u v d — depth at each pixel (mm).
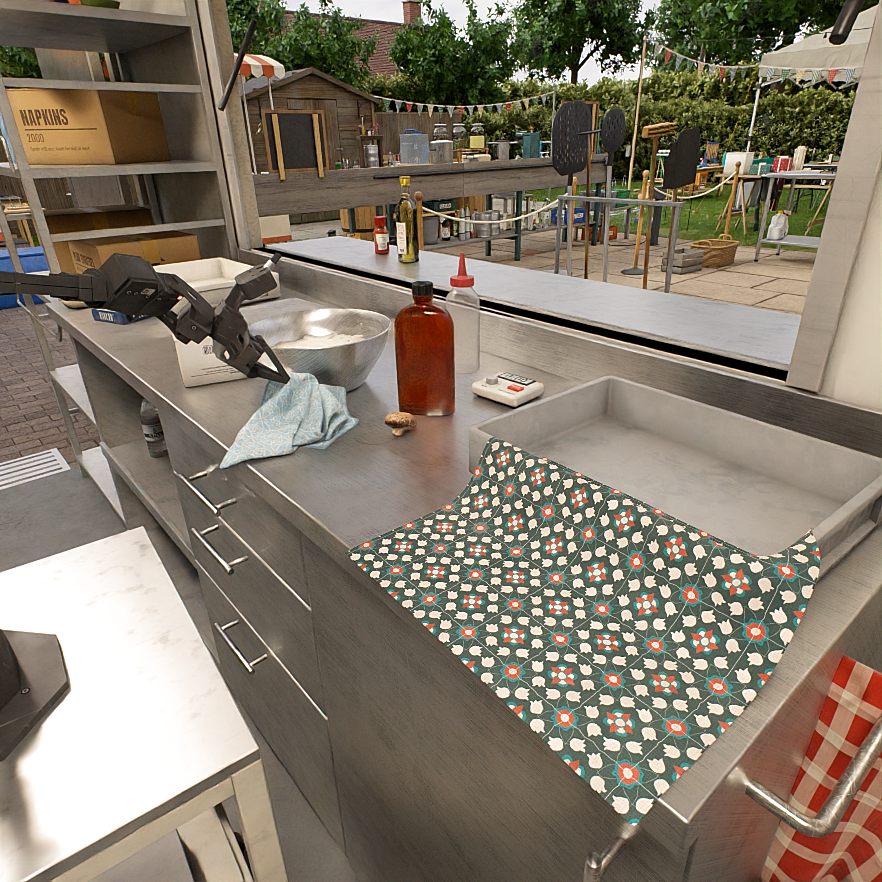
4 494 2607
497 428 829
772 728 489
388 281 1539
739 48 16399
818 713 643
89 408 2148
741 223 9432
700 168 12540
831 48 8915
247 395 1112
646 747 458
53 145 1882
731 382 911
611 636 558
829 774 652
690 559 566
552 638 558
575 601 601
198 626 1711
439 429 964
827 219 761
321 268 1738
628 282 6055
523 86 23234
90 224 2198
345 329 1228
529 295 1345
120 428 2022
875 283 753
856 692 619
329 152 10734
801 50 9186
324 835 1302
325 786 1141
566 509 671
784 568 529
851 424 806
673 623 558
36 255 5619
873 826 649
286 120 4955
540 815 587
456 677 632
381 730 839
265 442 898
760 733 470
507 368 1210
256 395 1111
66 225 2157
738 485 775
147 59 2214
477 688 606
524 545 679
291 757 1274
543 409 877
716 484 778
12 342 4653
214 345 903
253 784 597
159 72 2170
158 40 2056
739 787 503
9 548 2257
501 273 1566
